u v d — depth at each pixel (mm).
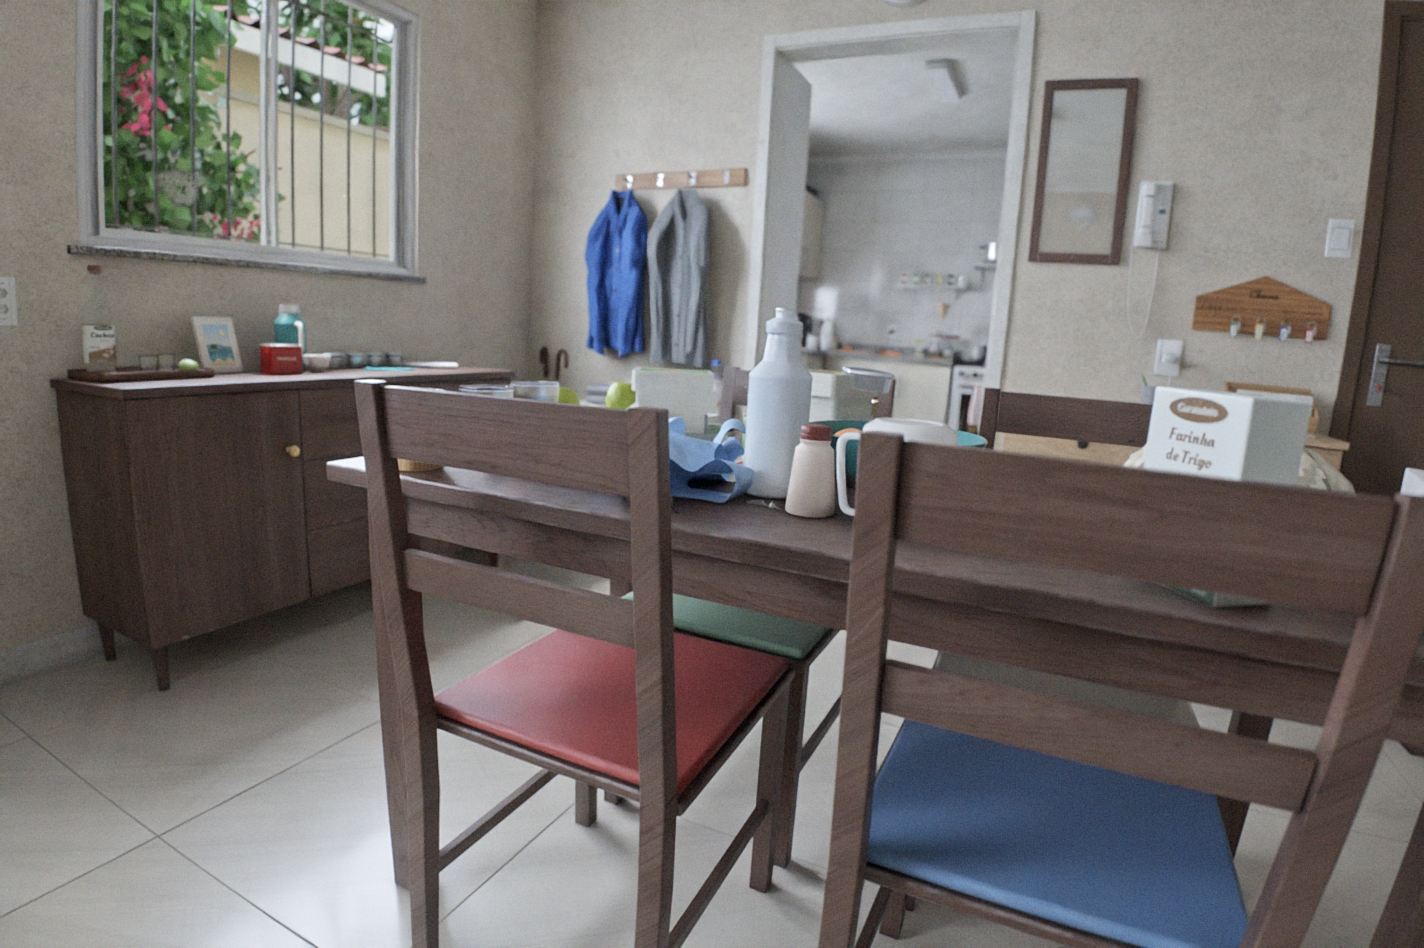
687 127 2975
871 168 6054
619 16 3025
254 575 1936
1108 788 865
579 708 1005
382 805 1429
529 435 751
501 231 3210
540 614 814
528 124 3259
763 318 2994
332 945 1074
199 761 1506
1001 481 560
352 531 2221
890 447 584
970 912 700
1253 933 555
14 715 1581
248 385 1840
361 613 2384
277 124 2217
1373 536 452
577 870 1294
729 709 1027
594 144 3174
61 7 1598
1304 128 2084
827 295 6393
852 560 626
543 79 3235
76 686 1749
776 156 2893
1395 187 2003
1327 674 605
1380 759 1727
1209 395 627
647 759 792
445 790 1496
